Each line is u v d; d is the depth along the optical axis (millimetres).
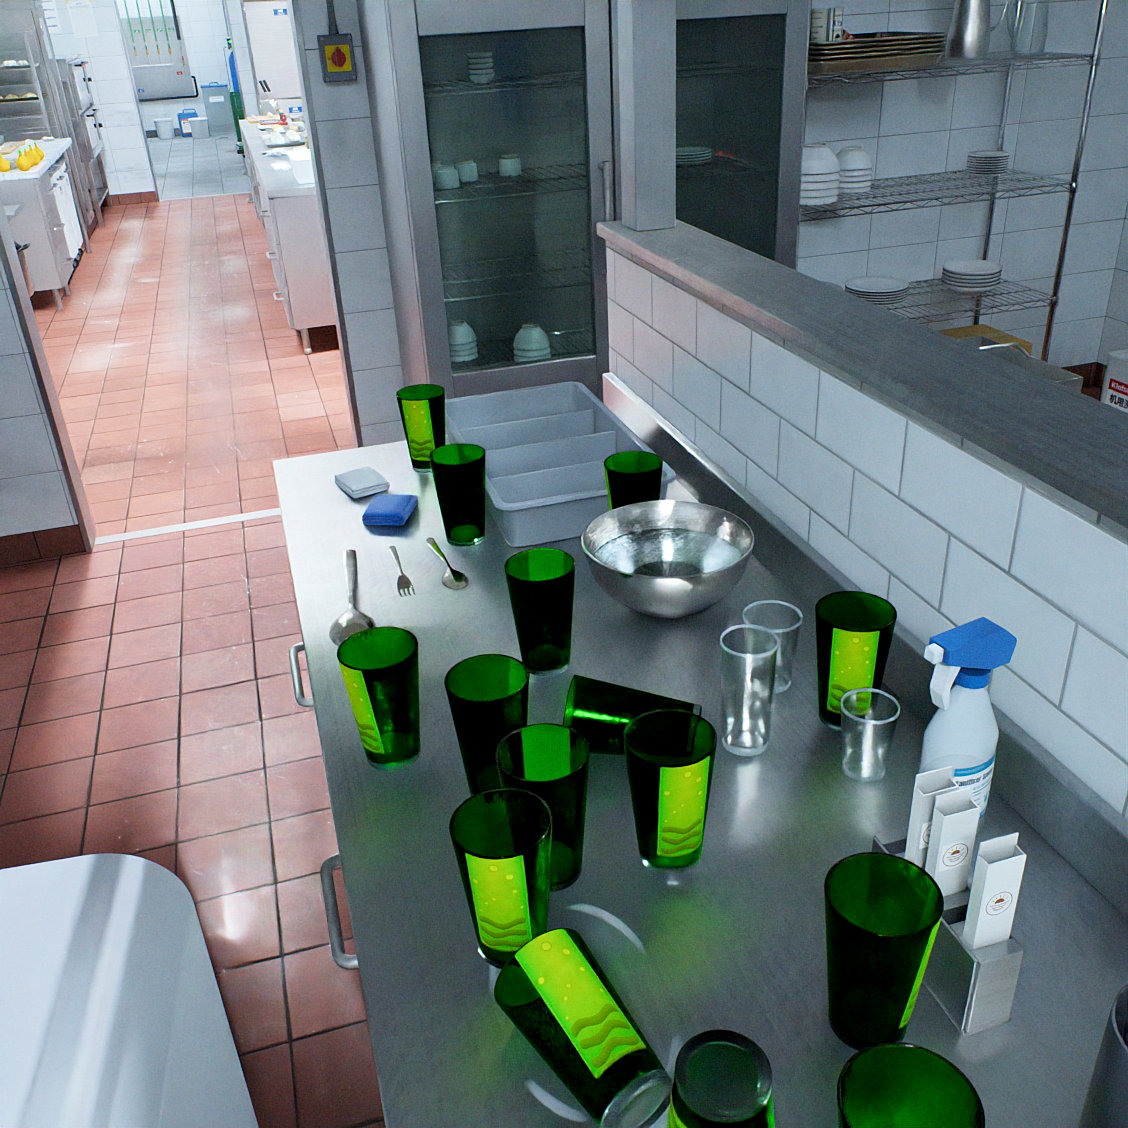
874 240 4104
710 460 1768
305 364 5582
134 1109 632
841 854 1070
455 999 937
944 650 963
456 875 1070
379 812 1159
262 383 5334
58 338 6270
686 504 1583
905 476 1235
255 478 4259
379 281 3626
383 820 1147
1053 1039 874
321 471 2015
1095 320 4580
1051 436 1026
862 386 1289
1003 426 1055
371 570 1654
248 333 6164
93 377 5558
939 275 4256
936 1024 892
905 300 3892
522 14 2819
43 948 702
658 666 1382
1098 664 986
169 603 3386
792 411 1474
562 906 1027
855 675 1190
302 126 7933
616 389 2127
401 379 3800
